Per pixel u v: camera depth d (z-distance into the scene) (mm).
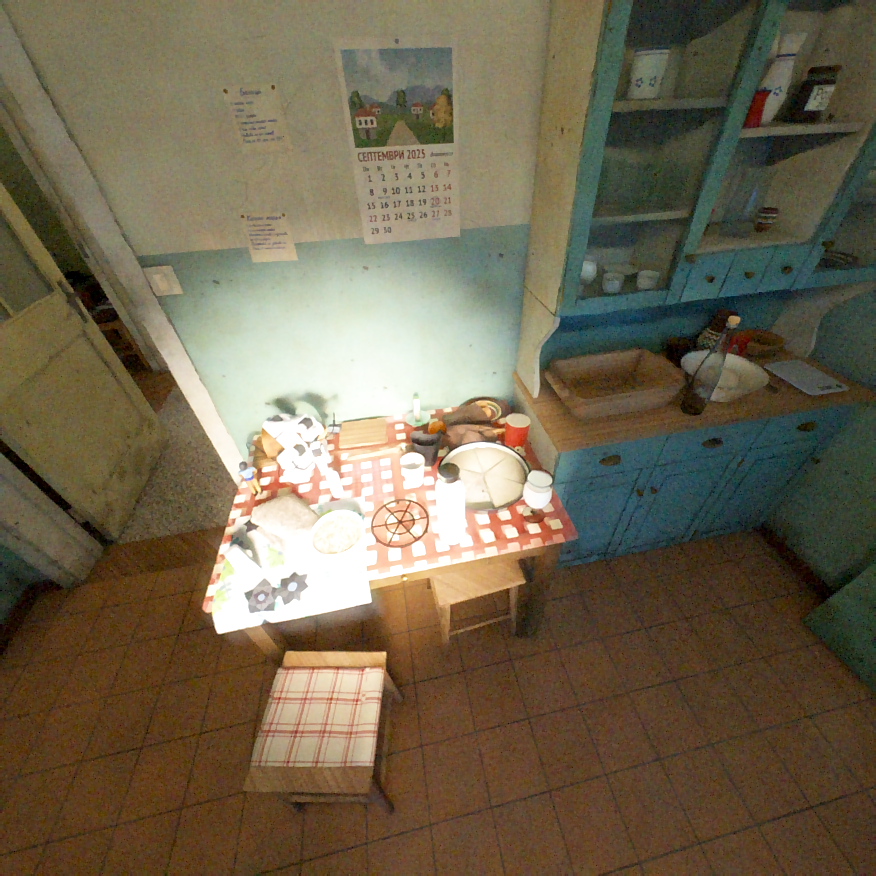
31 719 1444
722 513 1739
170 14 809
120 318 3192
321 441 1147
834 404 1353
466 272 1275
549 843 1160
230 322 1228
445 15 889
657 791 1240
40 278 1878
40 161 2421
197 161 966
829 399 1354
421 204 1122
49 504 1745
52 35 796
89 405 2017
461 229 1188
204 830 1204
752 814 1193
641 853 1139
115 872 1143
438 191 1109
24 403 1654
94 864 1157
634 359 1473
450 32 908
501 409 1535
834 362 1519
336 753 981
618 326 1513
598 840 1162
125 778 1306
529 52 958
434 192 1109
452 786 1264
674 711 1400
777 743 1322
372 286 1244
